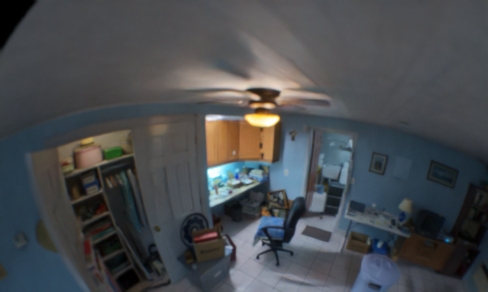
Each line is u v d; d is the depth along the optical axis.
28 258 0.385
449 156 1.714
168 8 0.158
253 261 2.635
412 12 0.089
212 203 2.629
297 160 3.393
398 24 0.145
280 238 2.374
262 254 2.796
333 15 0.200
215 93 1.259
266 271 2.453
